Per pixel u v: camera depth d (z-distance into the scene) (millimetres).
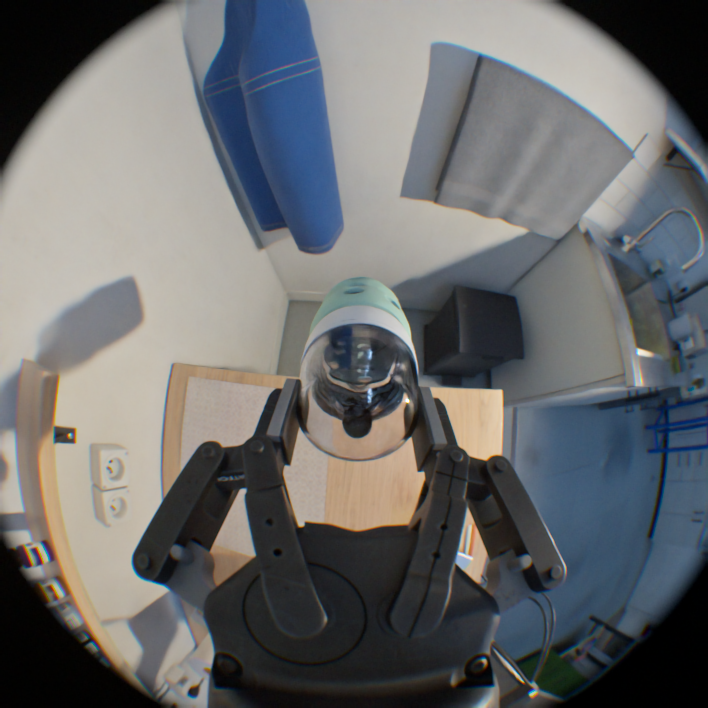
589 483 1030
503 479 70
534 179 387
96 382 220
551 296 698
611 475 1032
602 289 448
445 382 1168
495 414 422
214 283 574
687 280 379
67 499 112
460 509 58
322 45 186
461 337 792
